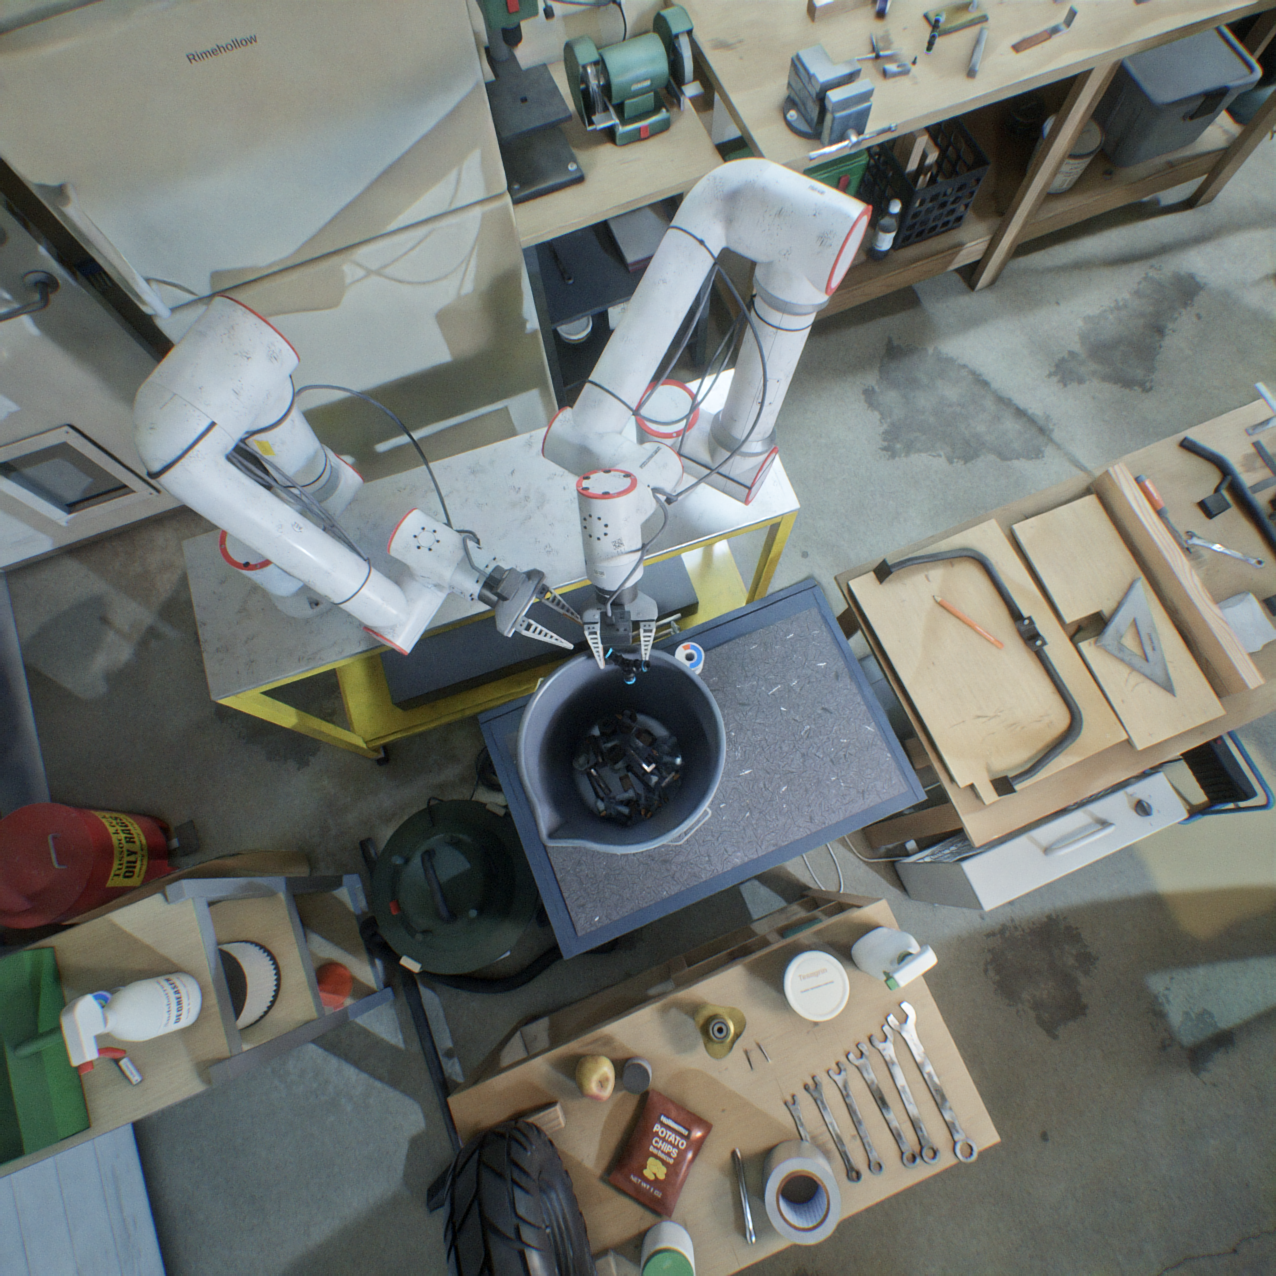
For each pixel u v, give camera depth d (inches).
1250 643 63.58
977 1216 78.73
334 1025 69.62
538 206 75.12
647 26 80.64
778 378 47.28
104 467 88.23
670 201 91.59
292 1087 83.04
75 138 43.05
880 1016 57.04
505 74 70.97
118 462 88.59
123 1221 75.54
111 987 55.15
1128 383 104.52
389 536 60.82
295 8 41.69
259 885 66.63
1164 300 107.99
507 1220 43.06
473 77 48.90
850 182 97.67
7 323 68.32
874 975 53.32
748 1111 55.50
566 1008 77.46
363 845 88.29
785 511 60.86
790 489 61.34
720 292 99.01
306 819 90.68
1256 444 69.06
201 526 101.09
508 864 72.07
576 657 46.59
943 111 73.07
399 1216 79.61
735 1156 54.45
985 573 64.98
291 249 54.72
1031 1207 78.86
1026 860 67.74
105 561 99.98
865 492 100.81
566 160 75.35
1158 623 63.55
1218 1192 78.86
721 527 60.55
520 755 45.05
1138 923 86.05
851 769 55.23
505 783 55.47
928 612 64.14
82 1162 73.82
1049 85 107.35
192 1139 81.83
